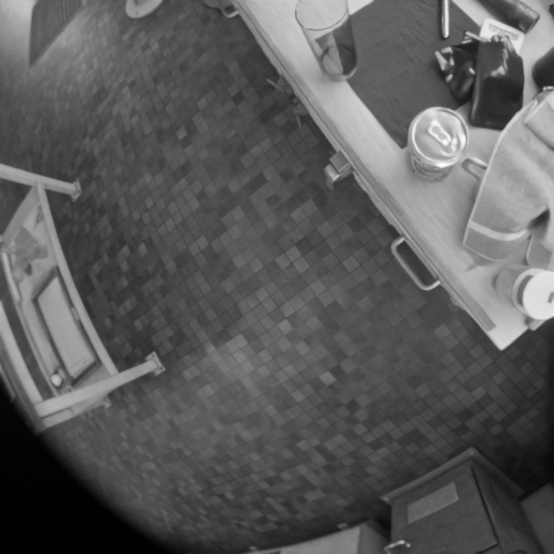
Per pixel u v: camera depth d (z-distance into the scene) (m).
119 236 1.331
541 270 0.371
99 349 0.916
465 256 0.471
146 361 1.181
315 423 1.164
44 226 1.041
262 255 1.332
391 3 0.560
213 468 1.065
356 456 1.126
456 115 0.398
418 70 0.531
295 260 1.330
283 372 1.219
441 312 1.286
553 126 0.411
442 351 1.249
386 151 0.504
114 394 1.125
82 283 1.263
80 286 1.258
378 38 0.544
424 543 0.671
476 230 0.441
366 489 1.076
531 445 1.126
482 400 1.193
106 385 0.814
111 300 1.254
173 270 1.306
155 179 1.398
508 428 1.155
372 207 1.380
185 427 1.118
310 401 1.190
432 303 1.295
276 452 1.117
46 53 1.600
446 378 1.220
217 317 1.265
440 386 1.212
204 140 1.440
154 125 1.458
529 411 1.172
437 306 1.292
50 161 1.414
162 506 0.935
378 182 0.468
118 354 1.187
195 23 1.587
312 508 1.033
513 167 0.396
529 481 1.069
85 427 1.029
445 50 0.522
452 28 0.549
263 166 1.415
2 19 1.770
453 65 0.523
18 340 1.115
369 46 0.541
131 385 1.151
